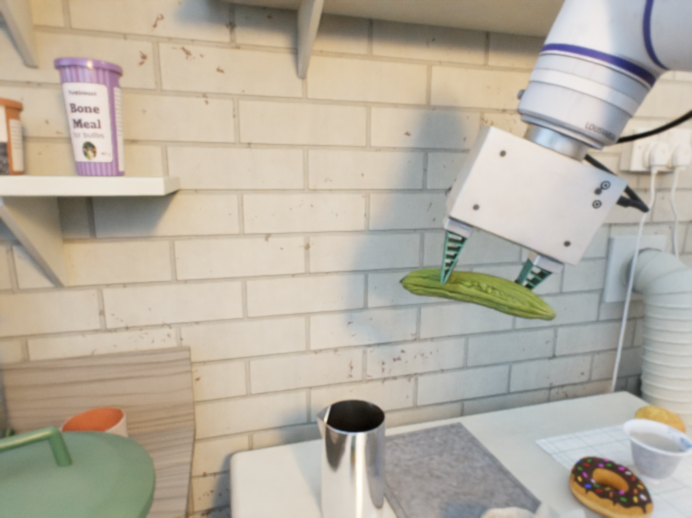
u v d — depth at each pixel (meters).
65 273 0.674
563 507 0.614
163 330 0.739
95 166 0.559
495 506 0.607
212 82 0.683
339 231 0.789
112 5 0.627
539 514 0.572
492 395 0.963
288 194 0.750
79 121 0.544
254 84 0.700
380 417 0.593
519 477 0.673
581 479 0.618
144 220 0.696
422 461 0.699
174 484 0.609
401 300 0.852
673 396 0.887
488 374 0.948
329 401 0.854
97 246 0.685
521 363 0.967
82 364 0.679
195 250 0.727
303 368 0.824
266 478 0.665
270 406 0.821
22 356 0.688
